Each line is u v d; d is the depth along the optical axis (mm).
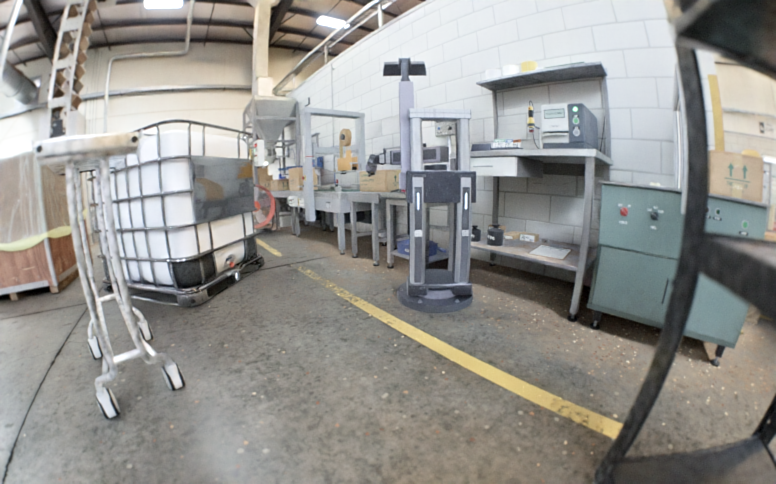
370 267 2453
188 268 1636
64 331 1138
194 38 9350
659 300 871
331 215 4130
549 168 1807
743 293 136
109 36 6701
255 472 606
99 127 7945
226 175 1925
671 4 174
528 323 1359
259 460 649
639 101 1206
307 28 10590
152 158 1468
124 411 718
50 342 990
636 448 493
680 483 220
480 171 1673
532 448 633
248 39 10615
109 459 502
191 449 642
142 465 530
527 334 1257
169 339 1255
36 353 853
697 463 232
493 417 787
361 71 3496
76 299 1619
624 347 990
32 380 663
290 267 2512
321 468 641
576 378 885
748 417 296
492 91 2067
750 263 128
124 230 1594
